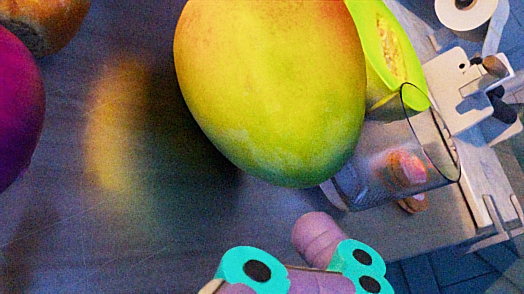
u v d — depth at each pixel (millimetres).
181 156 276
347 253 123
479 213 624
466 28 747
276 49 225
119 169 239
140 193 242
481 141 815
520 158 1572
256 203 307
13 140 136
